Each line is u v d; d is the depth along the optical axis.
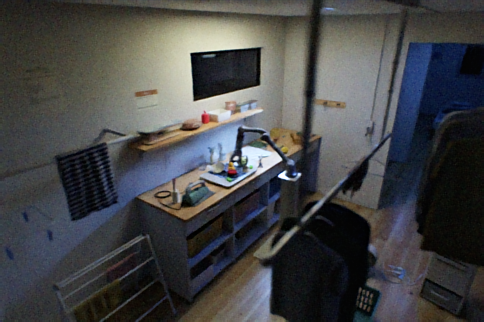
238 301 2.632
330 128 3.966
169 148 2.769
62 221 2.131
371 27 3.318
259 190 3.236
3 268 1.900
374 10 2.685
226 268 2.994
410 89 4.911
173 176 2.889
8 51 1.672
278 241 1.368
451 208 1.203
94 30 2.009
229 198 2.698
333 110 3.865
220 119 2.978
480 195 1.121
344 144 3.925
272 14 3.448
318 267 1.273
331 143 4.025
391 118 3.497
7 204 1.837
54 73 1.877
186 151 2.952
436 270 2.514
